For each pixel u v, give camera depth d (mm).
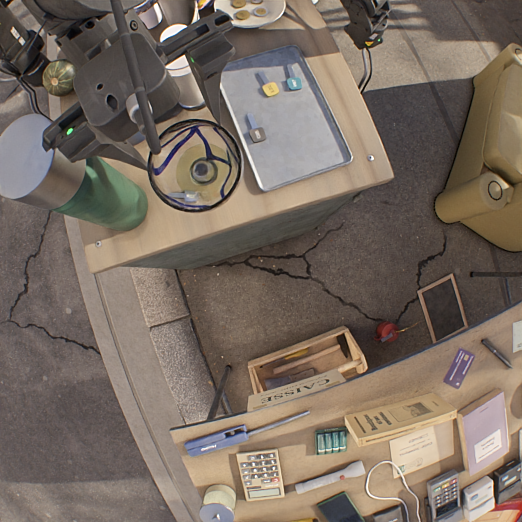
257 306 1424
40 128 256
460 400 694
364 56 532
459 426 688
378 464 686
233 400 1408
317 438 693
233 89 540
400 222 1434
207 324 1422
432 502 645
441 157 1446
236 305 1425
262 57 543
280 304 1424
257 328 1420
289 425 696
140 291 1431
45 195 276
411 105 1457
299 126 537
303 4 551
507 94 1021
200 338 1420
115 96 158
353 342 1272
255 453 683
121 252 533
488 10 1489
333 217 1437
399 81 1463
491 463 651
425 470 687
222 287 1428
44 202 287
